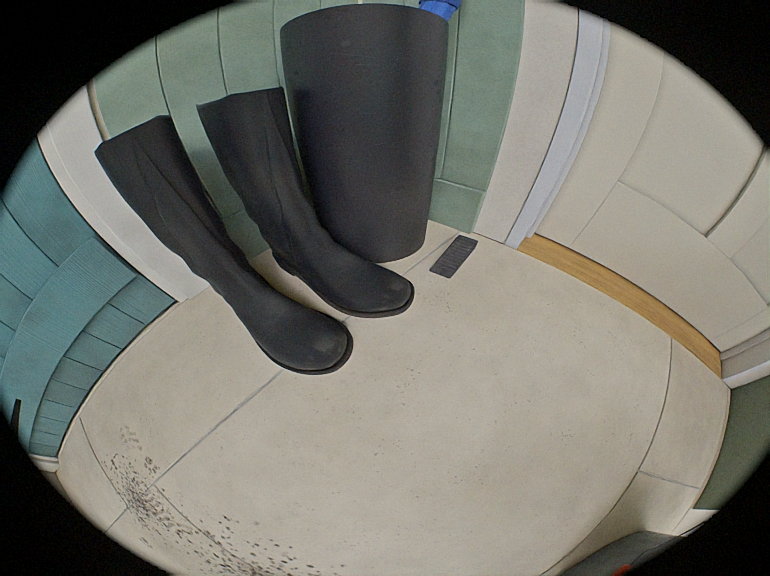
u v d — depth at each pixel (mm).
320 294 348
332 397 266
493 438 229
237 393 258
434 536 132
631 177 241
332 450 219
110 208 141
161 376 256
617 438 198
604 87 109
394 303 314
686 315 316
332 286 320
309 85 123
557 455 201
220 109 103
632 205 277
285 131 166
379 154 215
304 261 315
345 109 154
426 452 221
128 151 64
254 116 125
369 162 224
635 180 240
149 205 119
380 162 226
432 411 256
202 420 223
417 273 402
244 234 375
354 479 194
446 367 294
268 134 152
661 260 304
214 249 200
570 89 123
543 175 285
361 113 160
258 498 158
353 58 90
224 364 285
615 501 116
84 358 178
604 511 108
